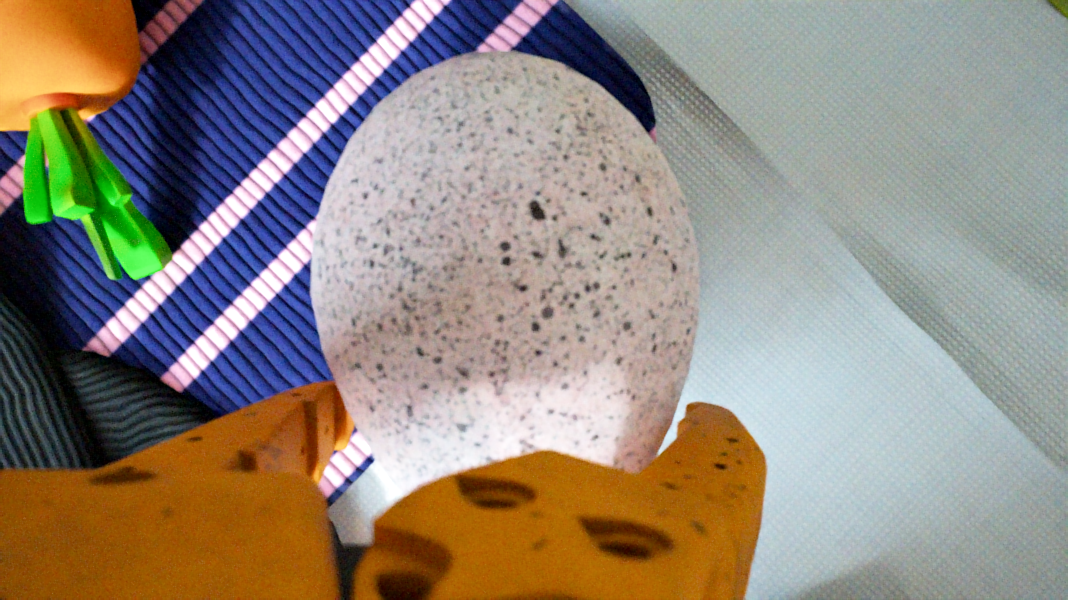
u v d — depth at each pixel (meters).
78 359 0.141
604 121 0.090
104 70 0.122
